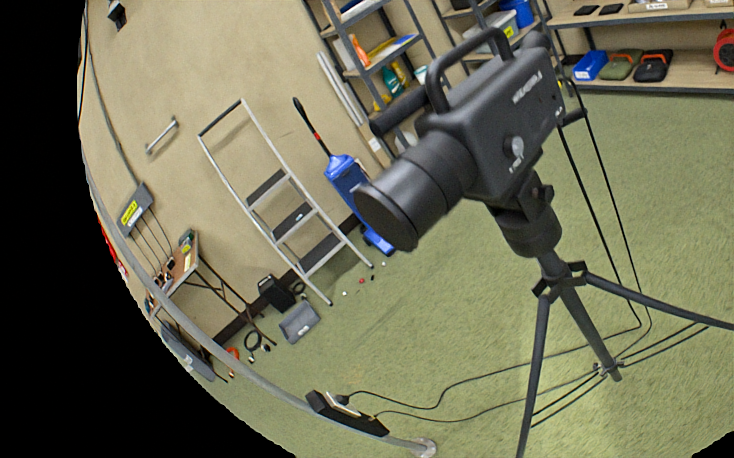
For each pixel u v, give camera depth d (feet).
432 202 1.111
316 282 6.772
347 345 4.931
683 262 4.249
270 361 4.608
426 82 1.298
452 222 7.198
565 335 4.077
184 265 4.094
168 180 4.993
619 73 8.392
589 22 7.898
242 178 6.370
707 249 4.204
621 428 2.369
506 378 3.724
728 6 5.742
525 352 4.043
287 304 6.095
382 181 1.091
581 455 2.149
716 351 2.741
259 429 2.199
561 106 1.723
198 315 4.765
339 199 8.016
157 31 4.825
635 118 7.666
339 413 2.006
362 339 5.016
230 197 6.119
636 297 1.896
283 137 7.109
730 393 1.979
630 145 7.007
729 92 6.394
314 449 2.328
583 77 9.152
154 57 4.812
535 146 1.532
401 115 1.278
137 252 3.762
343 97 7.794
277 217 6.894
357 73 7.219
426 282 5.935
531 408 1.824
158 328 3.078
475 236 6.595
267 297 5.801
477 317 4.897
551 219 1.640
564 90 10.055
